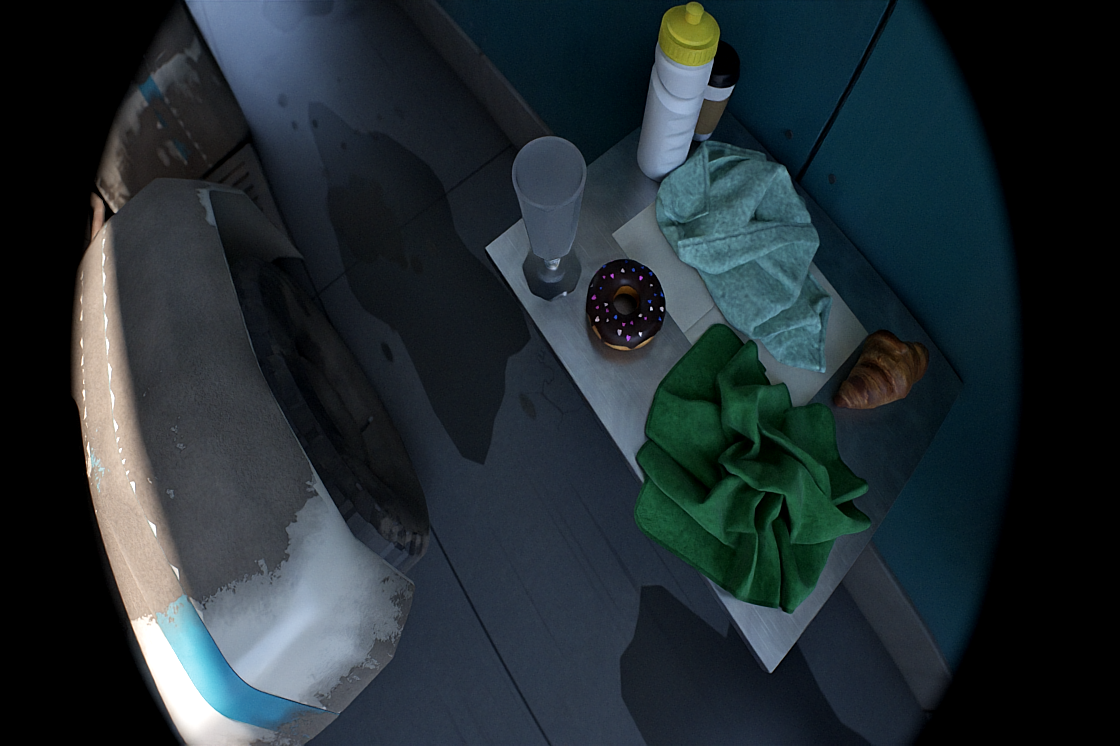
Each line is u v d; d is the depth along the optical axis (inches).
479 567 40.59
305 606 14.73
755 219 21.59
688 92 18.68
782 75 20.93
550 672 37.70
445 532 41.63
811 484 16.86
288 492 15.61
